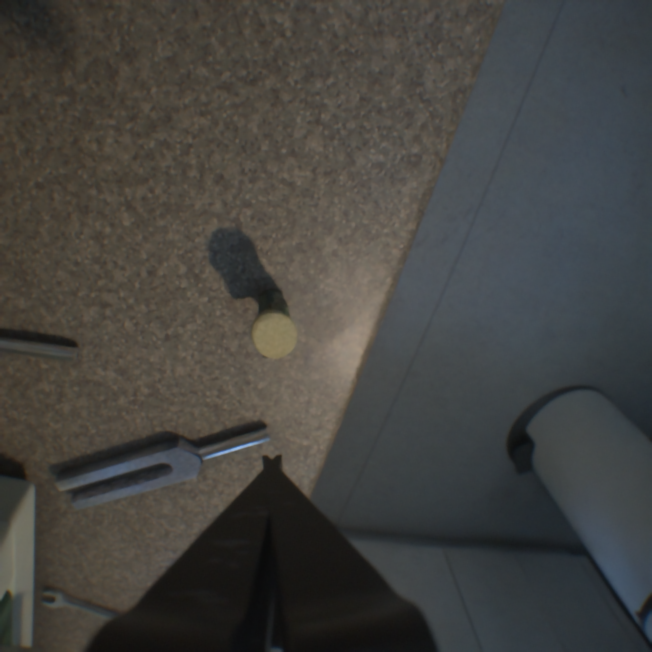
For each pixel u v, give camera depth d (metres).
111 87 0.186
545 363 1.423
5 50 0.174
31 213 0.205
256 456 0.284
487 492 1.662
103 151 0.197
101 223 0.211
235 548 0.086
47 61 0.178
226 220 0.218
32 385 0.245
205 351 0.248
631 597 1.016
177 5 0.175
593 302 1.342
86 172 0.200
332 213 0.222
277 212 0.219
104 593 0.332
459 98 0.204
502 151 1.112
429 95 0.202
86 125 0.191
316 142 0.207
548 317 1.347
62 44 0.176
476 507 1.693
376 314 0.249
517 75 1.032
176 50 0.183
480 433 1.522
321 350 0.255
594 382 1.486
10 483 0.255
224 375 0.256
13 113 0.185
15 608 0.271
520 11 0.969
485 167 1.126
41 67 0.179
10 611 0.255
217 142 0.202
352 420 1.432
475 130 1.082
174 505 0.296
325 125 0.204
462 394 1.437
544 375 1.444
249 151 0.205
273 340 0.208
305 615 0.068
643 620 0.985
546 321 1.352
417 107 0.204
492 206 1.174
